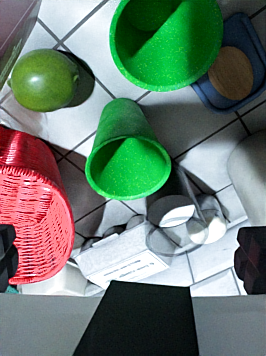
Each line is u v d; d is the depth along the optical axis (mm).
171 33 278
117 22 202
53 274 436
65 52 310
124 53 237
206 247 562
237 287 484
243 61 319
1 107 346
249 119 393
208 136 407
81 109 360
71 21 289
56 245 436
